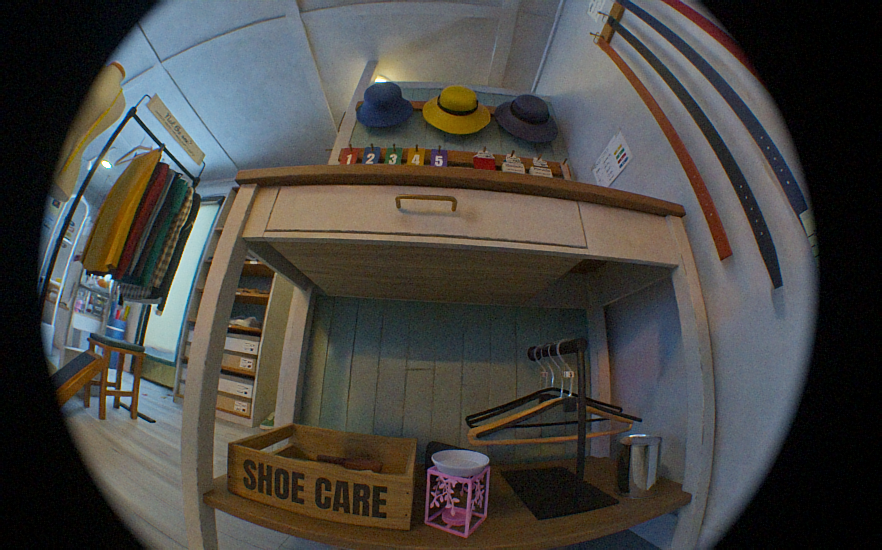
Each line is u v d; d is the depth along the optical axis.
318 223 0.454
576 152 1.026
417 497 0.454
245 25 0.984
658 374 0.549
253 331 1.610
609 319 0.802
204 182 2.367
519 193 0.487
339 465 0.566
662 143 0.534
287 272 0.669
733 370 0.327
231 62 1.203
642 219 0.476
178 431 0.910
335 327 0.815
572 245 0.448
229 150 1.999
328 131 1.883
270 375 1.605
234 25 0.962
